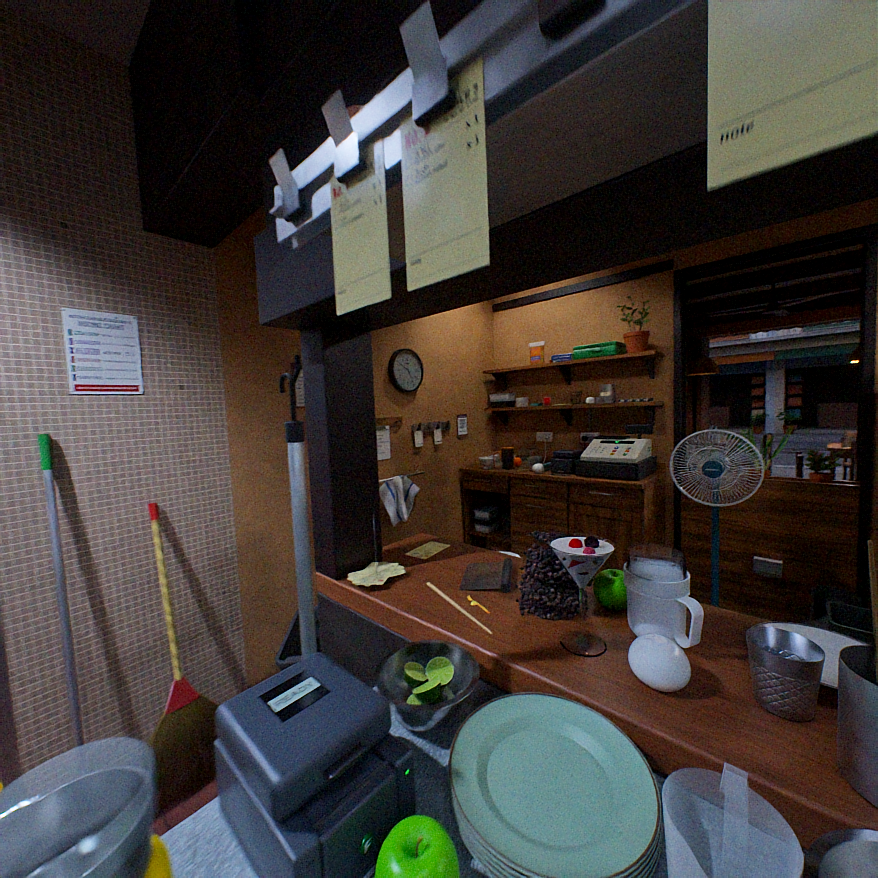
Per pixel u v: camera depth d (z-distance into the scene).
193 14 1.024
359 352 0.996
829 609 1.747
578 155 0.338
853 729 0.399
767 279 4.417
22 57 1.269
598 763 0.470
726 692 0.543
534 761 0.477
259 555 1.860
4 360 1.250
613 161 0.349
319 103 0.734
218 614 1.730
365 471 1.015
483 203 0.247
